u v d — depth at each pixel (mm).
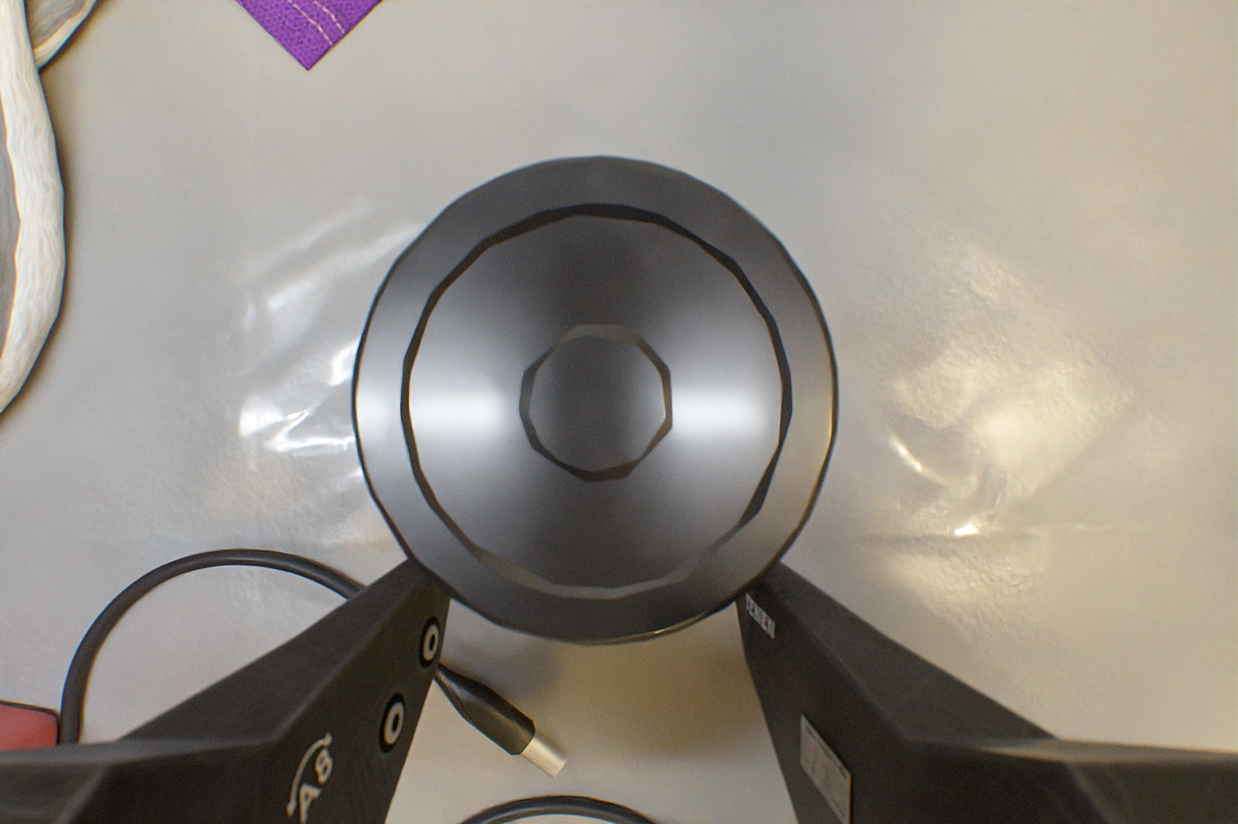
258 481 195
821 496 202
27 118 179
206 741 67
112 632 197
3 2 171
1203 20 201
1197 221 203
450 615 200
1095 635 205
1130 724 207
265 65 193
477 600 91
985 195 201
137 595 193
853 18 199
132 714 199
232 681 78
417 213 197
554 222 90
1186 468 204
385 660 93
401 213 197
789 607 97
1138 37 201
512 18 196
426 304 89
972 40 200
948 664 205
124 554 197
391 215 197
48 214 185
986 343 203
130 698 198
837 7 198
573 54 197
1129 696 207
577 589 92
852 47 199
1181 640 206
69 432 195
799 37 198
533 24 196
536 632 91
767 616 104
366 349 89
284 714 72
